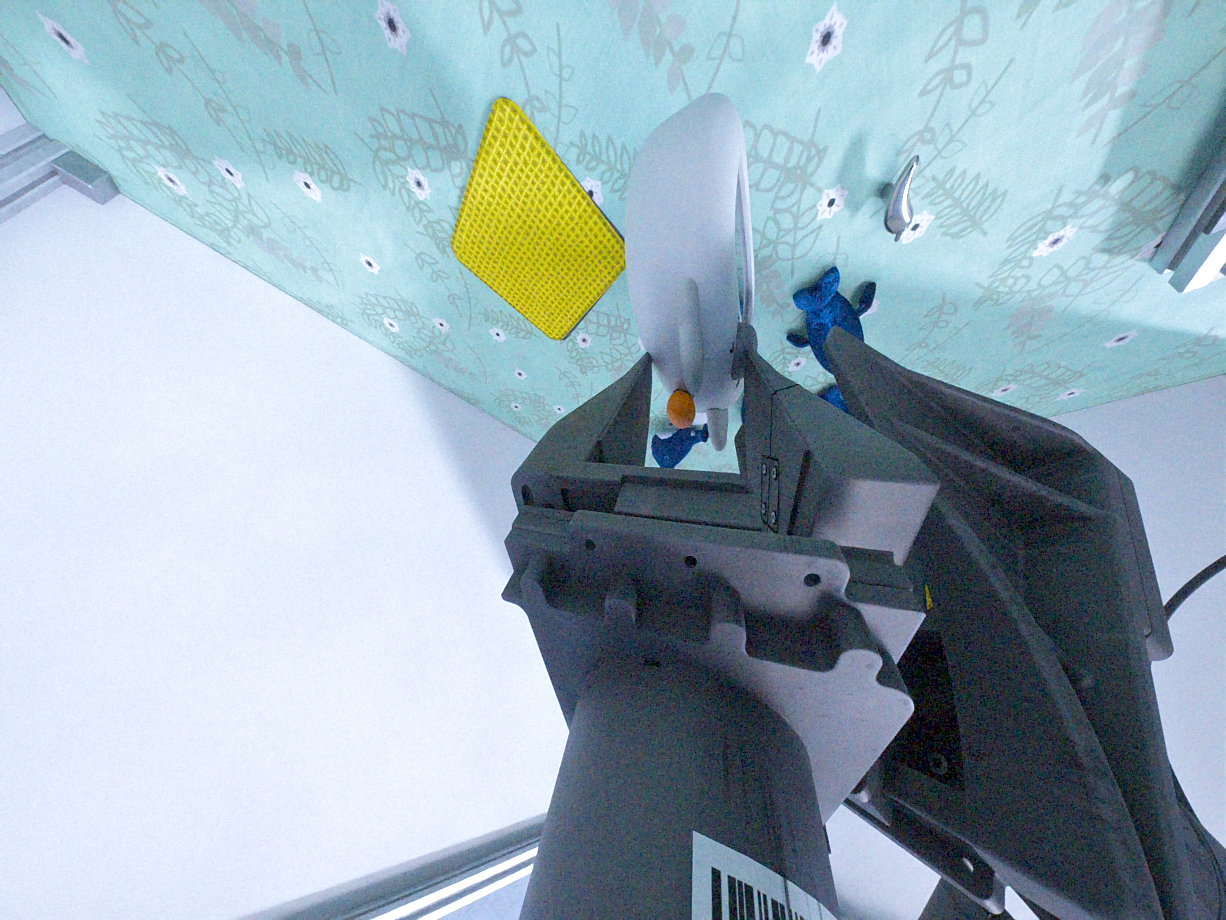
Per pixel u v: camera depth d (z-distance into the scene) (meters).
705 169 0.093
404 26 0.214
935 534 0.072
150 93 0.257
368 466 0.478
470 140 0.268
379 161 0.288
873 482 0.051
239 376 0.386
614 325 0.427
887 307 0.347
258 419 0.392
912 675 0.097
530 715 0.588
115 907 0.248
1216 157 0.204
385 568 0.466
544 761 0.587
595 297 0.388
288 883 0.324
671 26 0.202
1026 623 0.055
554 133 0.259
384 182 0.304
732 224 0.100
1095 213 0.246
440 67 0.230
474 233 0.335
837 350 0.100
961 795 0.068
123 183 0.328
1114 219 0.247
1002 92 0.201
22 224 0.284
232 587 0.344
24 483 0.259
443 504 0.556
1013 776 0.051
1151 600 0.057
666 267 0.102
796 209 0.282
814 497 0.058
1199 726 0.299
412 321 0.464
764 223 0.296
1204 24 0.165
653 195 0.102
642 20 0.201
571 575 0.060
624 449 0.096
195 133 0.281
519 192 0.296
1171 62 0.178
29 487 0.261
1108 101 0.196
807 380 0.464
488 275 0.378
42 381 0.277
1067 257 0.276
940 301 0.332
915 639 0.097
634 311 0.123
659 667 0.053
